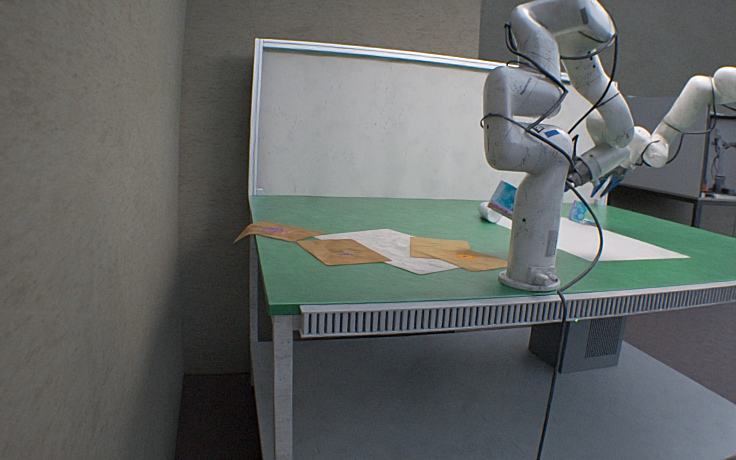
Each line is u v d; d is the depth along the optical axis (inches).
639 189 190.16
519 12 39.61
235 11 79.54
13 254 16.18
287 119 80.50
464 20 90.86
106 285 31.32
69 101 22.42
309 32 83.61
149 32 44.44
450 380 74.40
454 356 82.97
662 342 114.79
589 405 67.37
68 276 23.04
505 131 36.32
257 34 81.27
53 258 20.79
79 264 25.07
